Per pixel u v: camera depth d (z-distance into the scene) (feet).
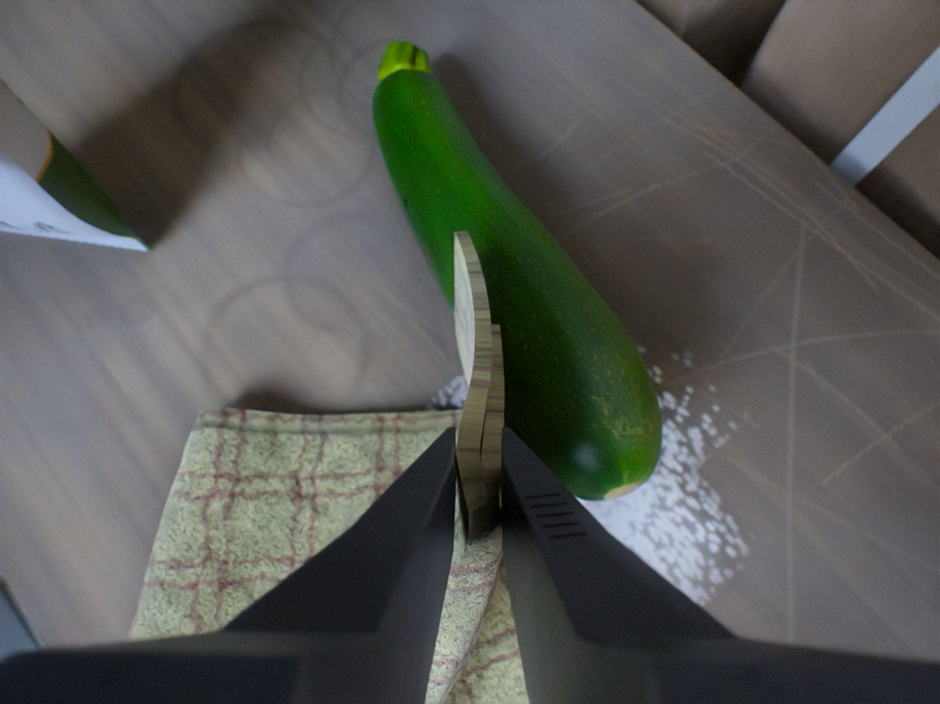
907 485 0.834
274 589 0.251
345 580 0.257
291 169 0.949
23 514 0.773
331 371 0.850
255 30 1.032
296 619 0.235
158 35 1.020
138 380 0.834
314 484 0.766
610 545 0.281
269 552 0.723
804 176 0.987
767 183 0.979
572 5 1.080
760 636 0.766
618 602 0.245
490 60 1.033
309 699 0.168
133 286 0.877
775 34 1.062
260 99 0.988
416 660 0.300
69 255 0.888
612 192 0.961
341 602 0.244
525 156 0.976
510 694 0.686
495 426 0.476
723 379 0.871
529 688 0.323
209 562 0.704
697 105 1.022
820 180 0.986
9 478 0.786
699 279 0.920
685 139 1.000
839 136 1.078
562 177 0.966
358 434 0.801
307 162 0.955
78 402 0.821
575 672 0.234
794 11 1.014
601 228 0.940
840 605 0.781
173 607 0.681
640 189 0.965
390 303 0.886
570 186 0.962
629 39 1.061
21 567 0.754
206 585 0.694
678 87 1.033
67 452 0.800
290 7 1.051
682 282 0.917
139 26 1.024
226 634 0.217
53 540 0.765
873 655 0.174
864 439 0.852
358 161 0.959
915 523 0.819
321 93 0.997
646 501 0.810
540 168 0.970
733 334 0.894
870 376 0.882
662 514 0.806
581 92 1.020
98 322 0.857
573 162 0.976
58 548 0.762
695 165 0.984
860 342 0.899
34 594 0.745
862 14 0.935
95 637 0.733
